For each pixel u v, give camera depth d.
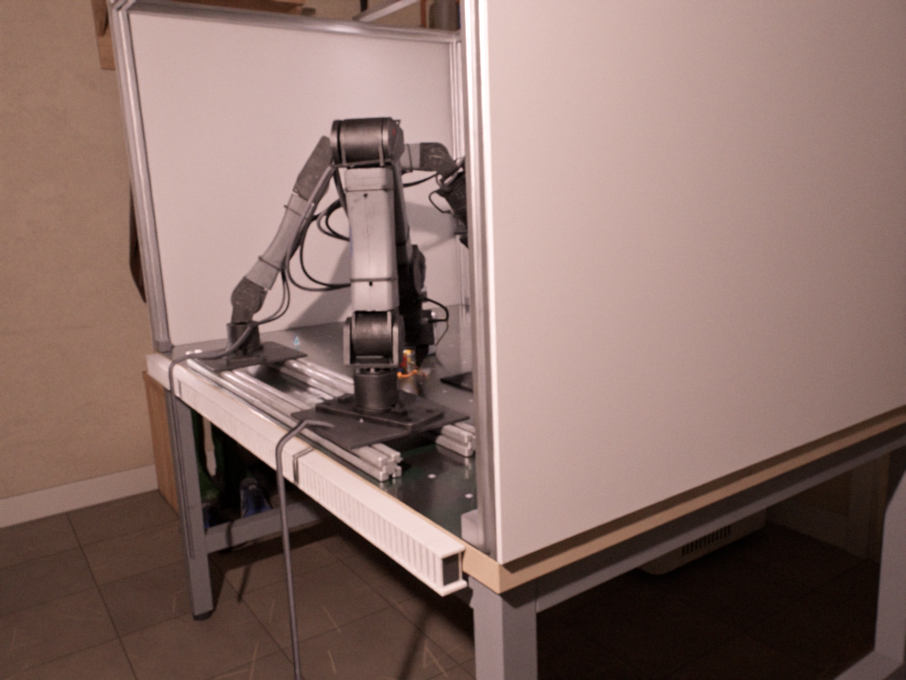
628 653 1.690
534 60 0.624
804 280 0.909
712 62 0.753
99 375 2.605
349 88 1.969
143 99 1.690
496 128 0.612
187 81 1.737
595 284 0.705
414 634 1.795
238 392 1.316
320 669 1.680
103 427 2.638
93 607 1.984
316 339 1.812
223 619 1.897
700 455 0.841
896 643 1.286
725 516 0.916
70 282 2.510
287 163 1.903
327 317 2.031
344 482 0.910
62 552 2.307
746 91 0.791
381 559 2.168
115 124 2.517
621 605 1.882
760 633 1.747
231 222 1.843
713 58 0.753
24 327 2.454
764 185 0.834
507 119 0.617
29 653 1.796
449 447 1.000
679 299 0.779
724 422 0.858
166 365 1.608
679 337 0.789
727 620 1.802
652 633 1.761
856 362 1.011
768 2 0.789
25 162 2.388
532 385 0.678
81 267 2.522
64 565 2.223
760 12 0.784
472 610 1.886
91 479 2.641
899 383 1.092
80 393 2.579
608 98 0.679
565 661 1.671
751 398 0.882
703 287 0.799
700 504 0.865
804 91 0.850
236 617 1.903
